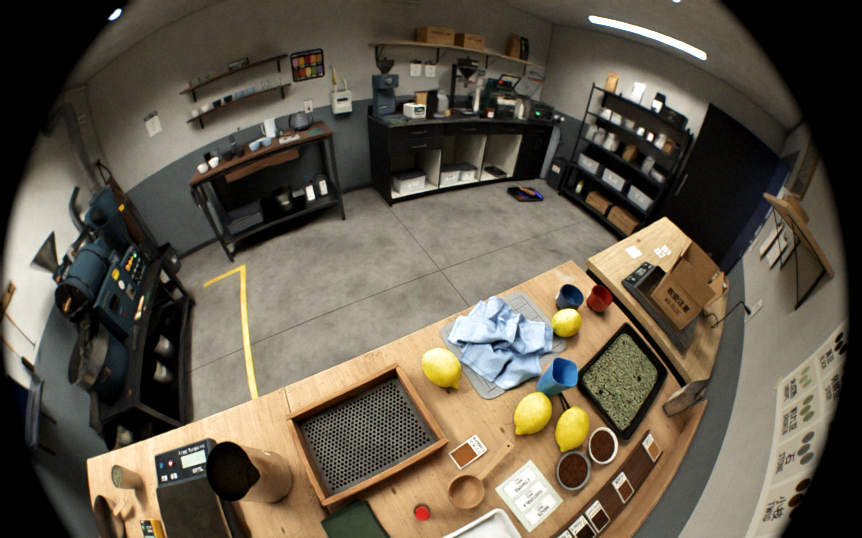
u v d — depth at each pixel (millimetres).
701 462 273
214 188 1780
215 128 1425
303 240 2176
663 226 1128
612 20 900
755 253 611
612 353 603
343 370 568
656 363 573
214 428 438
